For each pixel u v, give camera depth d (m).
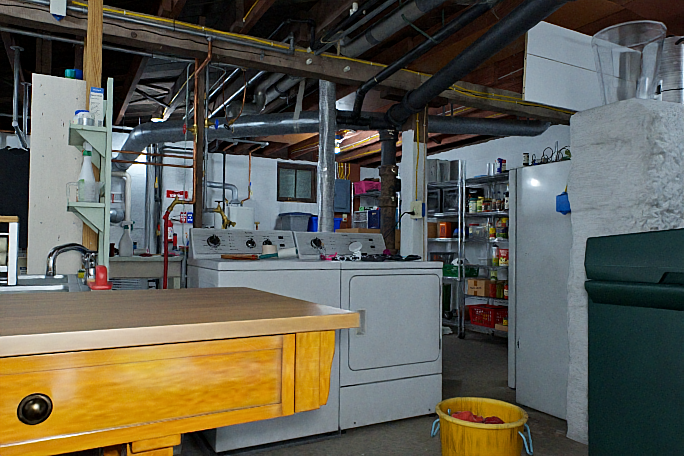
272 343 0.657
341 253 3.373
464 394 3.480
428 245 6.921
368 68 3.502
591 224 2.616
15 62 3.334
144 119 6.054
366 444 2.586
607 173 2.554
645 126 2.417
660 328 1.559
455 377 3.928
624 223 2.473
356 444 2.584
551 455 2.478
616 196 2.510
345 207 7.744
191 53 3.009
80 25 2.667
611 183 2.543
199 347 0.611
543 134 5.287
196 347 0.609
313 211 7.641
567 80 2.669
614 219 2.507
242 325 0.617
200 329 0.592
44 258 2.306
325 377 0.714
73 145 2.319
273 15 3.258
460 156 6.395
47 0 2.553
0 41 3.751
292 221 7.013
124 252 3.715
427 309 2.976
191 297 0.871
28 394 0.528
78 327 0.553
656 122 2.401
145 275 3.797
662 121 2.390
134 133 4.319
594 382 1.704
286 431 2.553
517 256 3.266
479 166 6.096
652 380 1.573
